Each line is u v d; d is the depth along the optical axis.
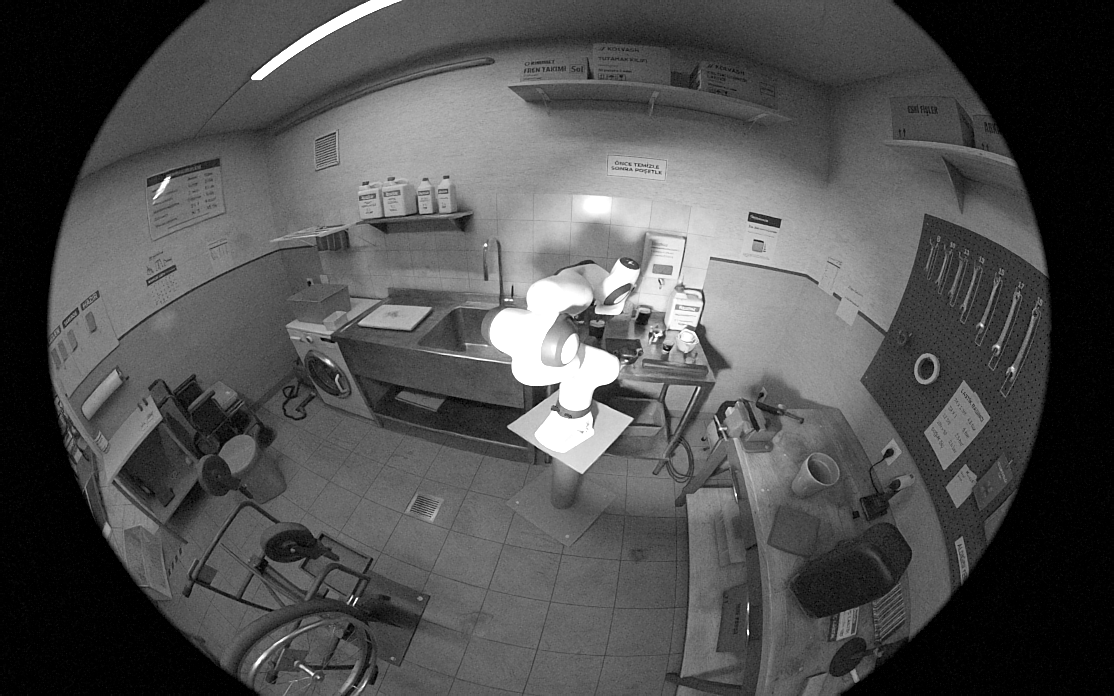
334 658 0.366
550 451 0.970
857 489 0.562
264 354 1.945
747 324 1.602
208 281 1.291
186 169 0.761
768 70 0.783
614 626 0.791
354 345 1.441
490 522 1.355
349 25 0.494
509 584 1.021
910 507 0.328
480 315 1.796
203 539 0.593
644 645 0.666
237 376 1.638
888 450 0.549
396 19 0.570
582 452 0.967
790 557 0.445
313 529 1.080
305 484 1.349
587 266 0.908
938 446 0.313
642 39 0.868
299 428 1.771
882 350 0.713
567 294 0.632
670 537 1.240
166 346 0.930
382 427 1.923
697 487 1.274
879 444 0.627
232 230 1.417
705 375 1.197
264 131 1.320
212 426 1.045
